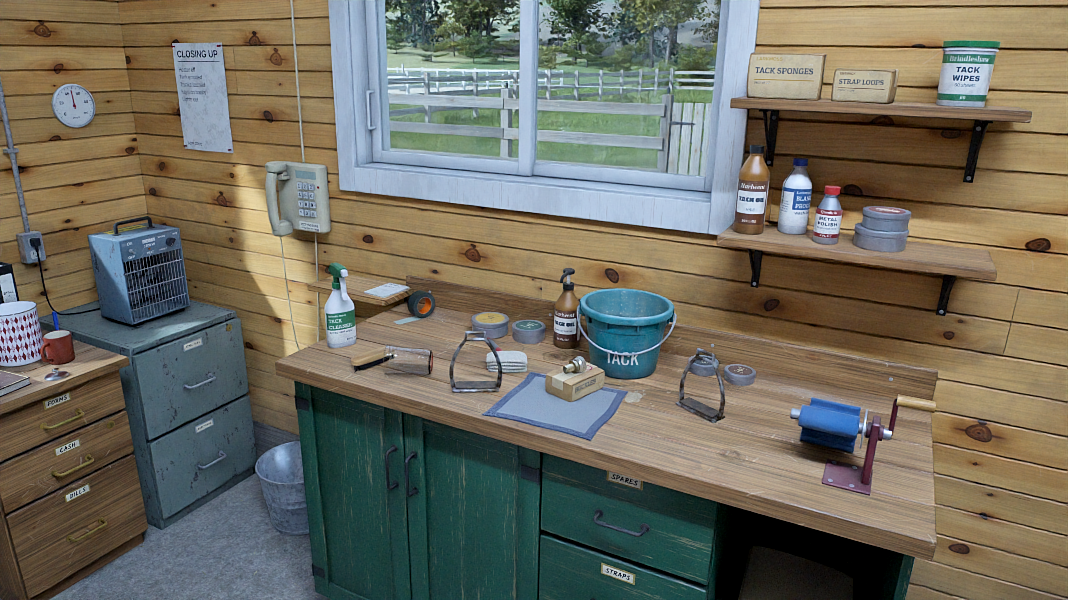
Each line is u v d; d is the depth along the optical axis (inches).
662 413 66.10
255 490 114.12
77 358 90.59
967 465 68.80
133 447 95.28
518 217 85.33
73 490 88.47
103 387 90.08
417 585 77.72
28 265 103.54
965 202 62.95
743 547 72.66
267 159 102.56
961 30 59.62
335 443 78.15
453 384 69.99
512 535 69.39
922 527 49.89
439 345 81.21
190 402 103.91
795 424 64.31
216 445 109.48
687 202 74.34
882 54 62.92
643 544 61.99
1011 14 57.67
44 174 103.51
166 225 117.84
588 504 63.64
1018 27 57.69
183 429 103.53
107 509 93.16
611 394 69.65
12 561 84.05
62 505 87.50
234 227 109.93
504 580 71.58
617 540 63.20
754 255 72.83
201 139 107.74
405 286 94.96
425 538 75.03
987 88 56.00
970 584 71.68
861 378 70.51
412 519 75.18
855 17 63.12
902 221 61.02
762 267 73.16
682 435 62.21
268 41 96.46
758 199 66.06
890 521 50.55
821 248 62.59
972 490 69.20
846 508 52.05
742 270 74.24
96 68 107.75
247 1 96.32
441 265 92.76
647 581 62.87
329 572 85.16
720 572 65.77
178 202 114.77
